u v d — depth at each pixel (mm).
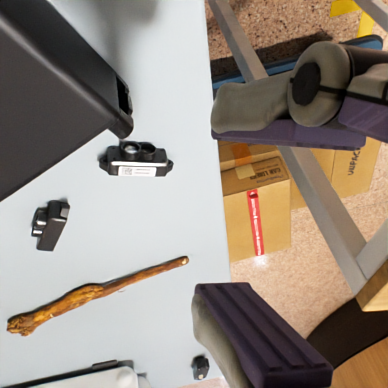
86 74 152
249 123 75
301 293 2902
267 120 69
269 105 69
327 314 3253
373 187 2122
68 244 276
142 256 304
